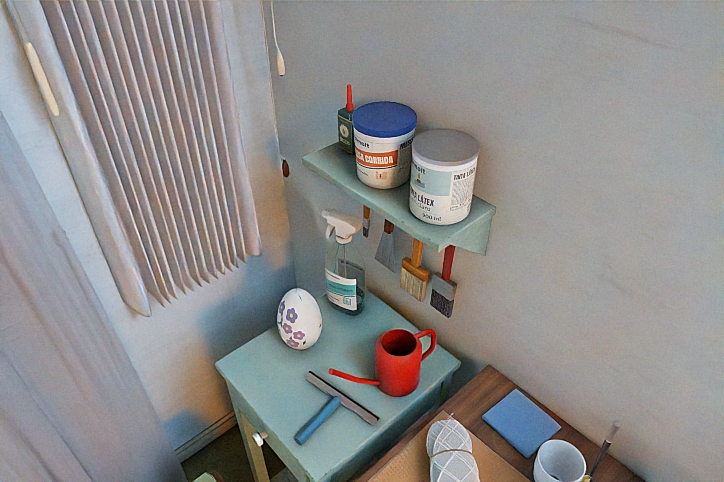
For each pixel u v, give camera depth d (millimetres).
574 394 1001
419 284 1141
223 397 1794
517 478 960
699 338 758
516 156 858
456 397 1088
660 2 609
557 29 714
